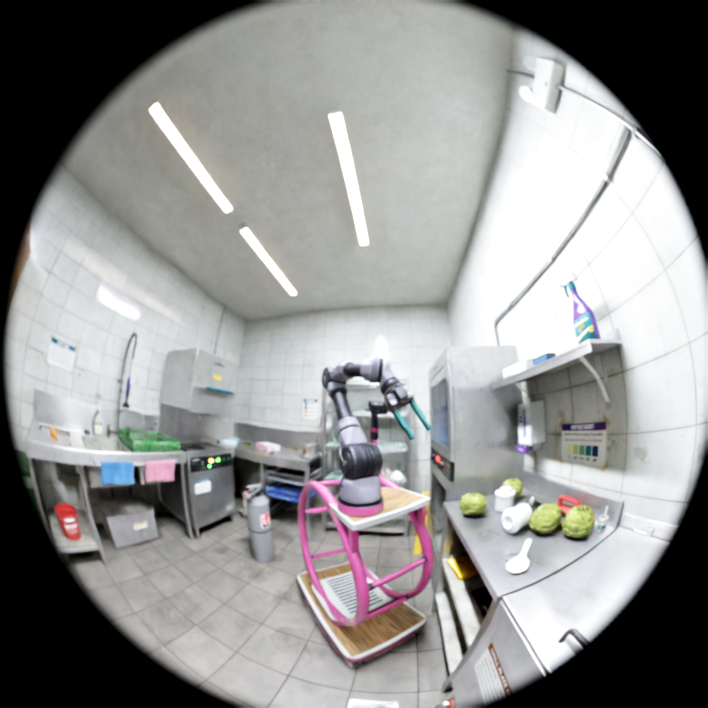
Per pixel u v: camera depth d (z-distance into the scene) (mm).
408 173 1021
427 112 576
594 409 405
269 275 2108
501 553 352
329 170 1014
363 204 1304
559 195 407
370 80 416
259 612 514
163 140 383
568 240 460
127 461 665
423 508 699
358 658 240
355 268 2067
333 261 1955
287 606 639
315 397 2656
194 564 703
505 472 858
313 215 1391
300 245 1711
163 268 1492
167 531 900
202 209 1093
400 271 2093
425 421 564
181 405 1396
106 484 399
